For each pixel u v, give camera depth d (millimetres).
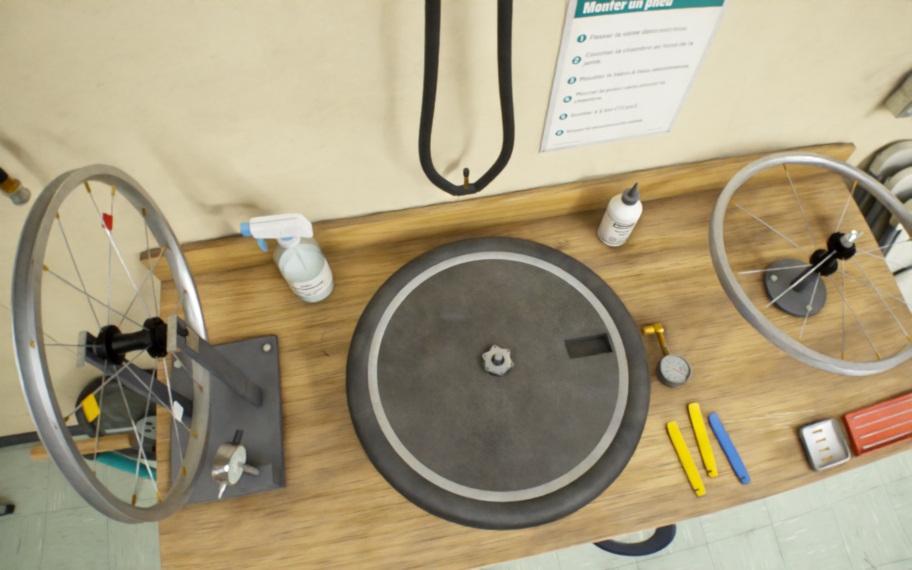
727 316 1002
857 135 1089
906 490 1713
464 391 851
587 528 844
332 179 904
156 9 580
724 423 917
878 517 1677
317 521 844
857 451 883
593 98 852
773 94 929
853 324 997
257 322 986
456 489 790
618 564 1632
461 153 909
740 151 1069
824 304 1014
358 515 849
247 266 1034
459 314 909
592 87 830
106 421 1501
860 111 1014
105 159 760
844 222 1096
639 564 1632
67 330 1157
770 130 1024
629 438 818
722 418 920
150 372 1396
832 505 1699
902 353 821
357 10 645
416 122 827
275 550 825
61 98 646
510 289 931
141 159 778
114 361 637
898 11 792
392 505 855
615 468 801
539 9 694
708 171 1059
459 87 783
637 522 849
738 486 872
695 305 1011
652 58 801
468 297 923
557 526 845
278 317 991
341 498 859
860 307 1013
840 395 938
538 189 1023
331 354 961
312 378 942
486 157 931
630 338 887
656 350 972
